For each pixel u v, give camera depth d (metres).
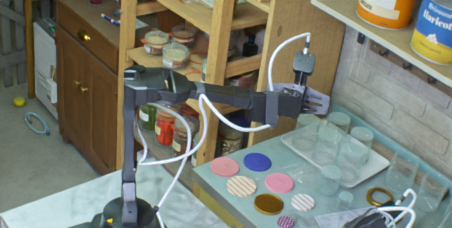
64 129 3.205
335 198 1.771
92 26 2.623
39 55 3.416
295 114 1.355
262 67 1.859
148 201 1.620
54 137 3.345
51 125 3.438
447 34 1.475
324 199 1.762
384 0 1.611
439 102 1.813
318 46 1.973
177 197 1.648
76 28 2.784
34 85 3.776
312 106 1.460
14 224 1.477
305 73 1.421
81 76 2.860
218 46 1.974
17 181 2.993
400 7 1.616
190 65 2.413
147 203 1.490
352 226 1.165
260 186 1.782
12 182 2.981
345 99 2.120
